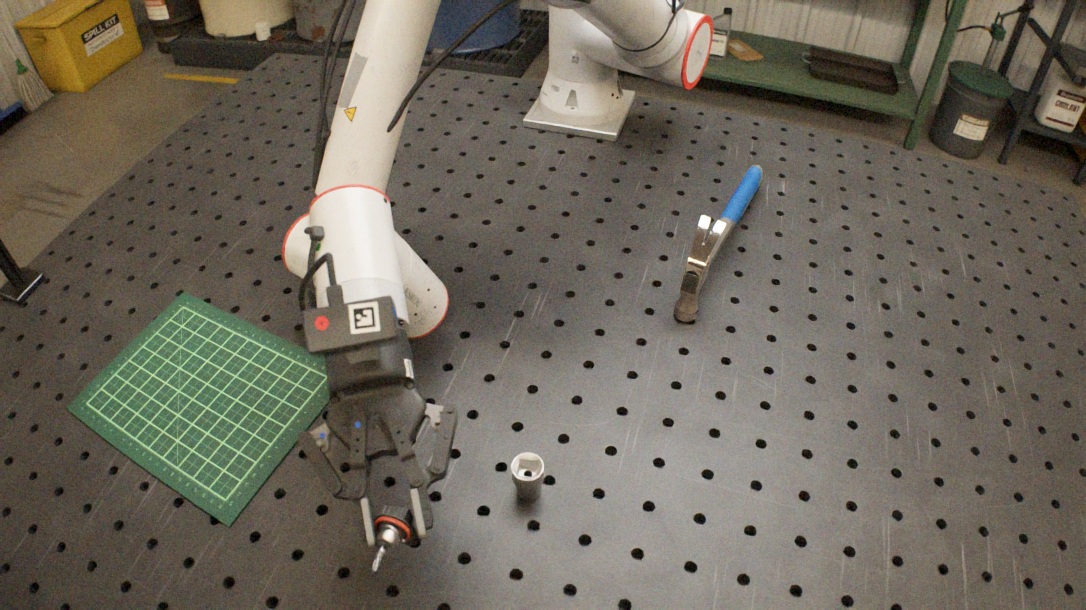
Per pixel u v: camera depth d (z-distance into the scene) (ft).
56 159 8.717
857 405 2.274
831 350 2.461
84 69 10.156
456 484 2.056
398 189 3.167
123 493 1.965
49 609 1.646
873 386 2.335
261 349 2.424
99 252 2.845
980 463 2.080
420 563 1.863
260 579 1.798
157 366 2.349
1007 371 2.375
